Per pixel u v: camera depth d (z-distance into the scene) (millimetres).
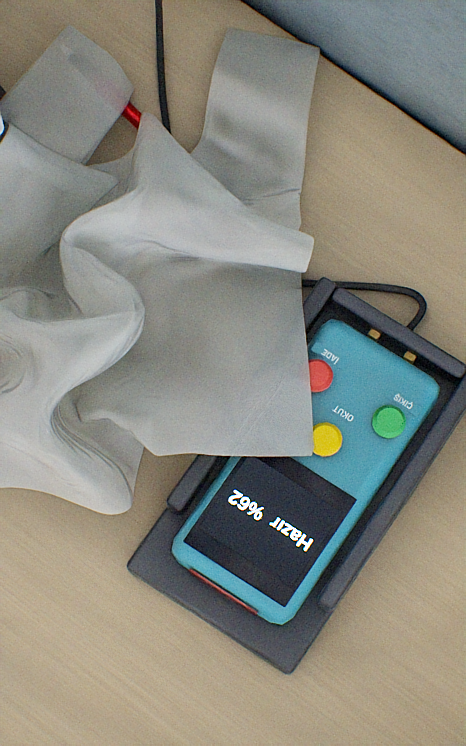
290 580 1007
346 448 1030
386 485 1049
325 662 1032
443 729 1021
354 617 1039
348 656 1033
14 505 1057
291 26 1144
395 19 1043
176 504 1027
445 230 1106
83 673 1029
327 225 1106
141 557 1036
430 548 1051
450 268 1099
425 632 1037
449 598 1042
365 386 1040
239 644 1035
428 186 1114
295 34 1150
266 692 1027
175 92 1130
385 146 1121
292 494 1021
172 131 1123
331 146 1121
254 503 1019
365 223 1107
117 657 1032
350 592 1043
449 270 1098
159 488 1060
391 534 1053
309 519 1017
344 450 1030
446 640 1036
